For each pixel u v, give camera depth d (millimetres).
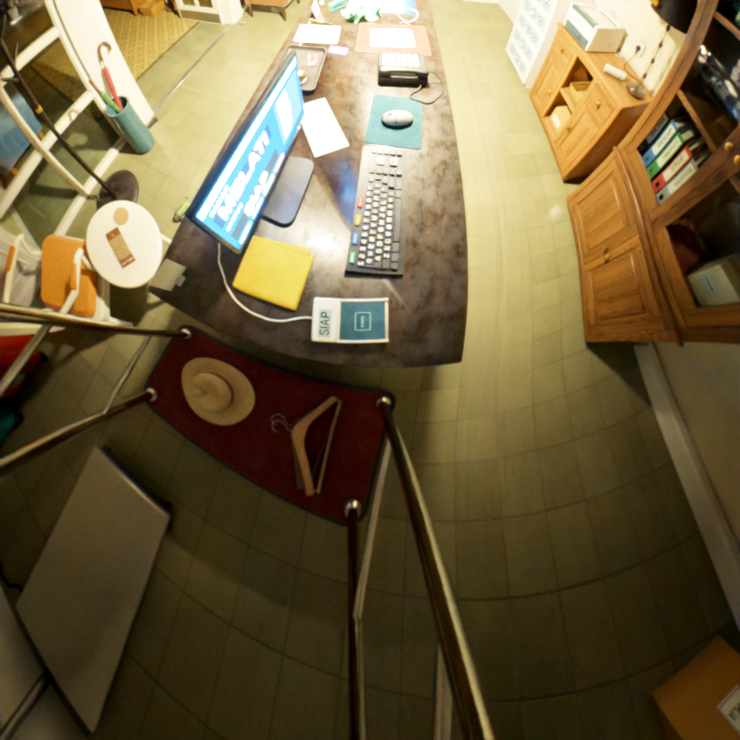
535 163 1422
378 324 283
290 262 431
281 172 656
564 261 710
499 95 2070
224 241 357
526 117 1809
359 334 262
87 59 1248
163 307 563
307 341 252
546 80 1720
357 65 1100
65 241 468
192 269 374
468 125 1827
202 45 2803
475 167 1497
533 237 952
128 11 3557
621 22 1245
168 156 1533
